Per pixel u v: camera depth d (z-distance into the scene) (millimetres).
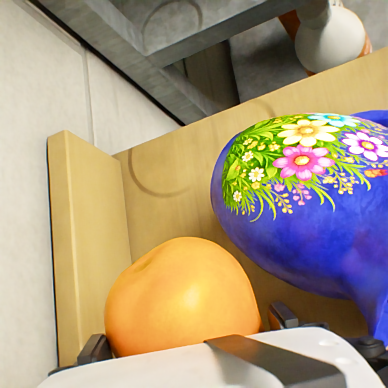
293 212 282
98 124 499
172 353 177
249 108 426
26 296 352
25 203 378
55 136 410
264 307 376
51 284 376
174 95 609
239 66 933
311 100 405
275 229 290
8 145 380
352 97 392
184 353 172
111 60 539
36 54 444
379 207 261
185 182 433
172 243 255
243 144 318
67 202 387
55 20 487
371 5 857
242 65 931
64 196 389
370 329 249
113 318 242
